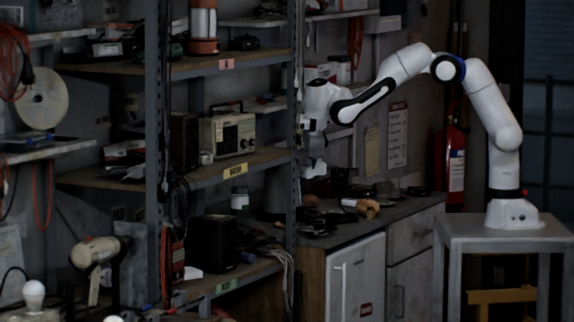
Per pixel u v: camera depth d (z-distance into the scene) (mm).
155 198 4522
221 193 5683
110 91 4989
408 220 5973
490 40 7505
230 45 5105
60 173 4759
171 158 4763
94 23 4789
